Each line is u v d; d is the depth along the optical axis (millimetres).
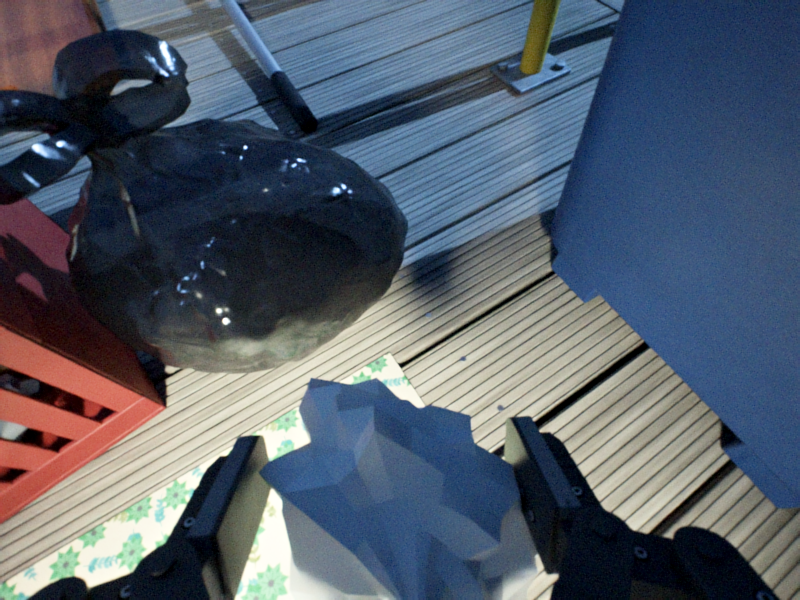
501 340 441
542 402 407
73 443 356
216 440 394
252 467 115
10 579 338
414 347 439
